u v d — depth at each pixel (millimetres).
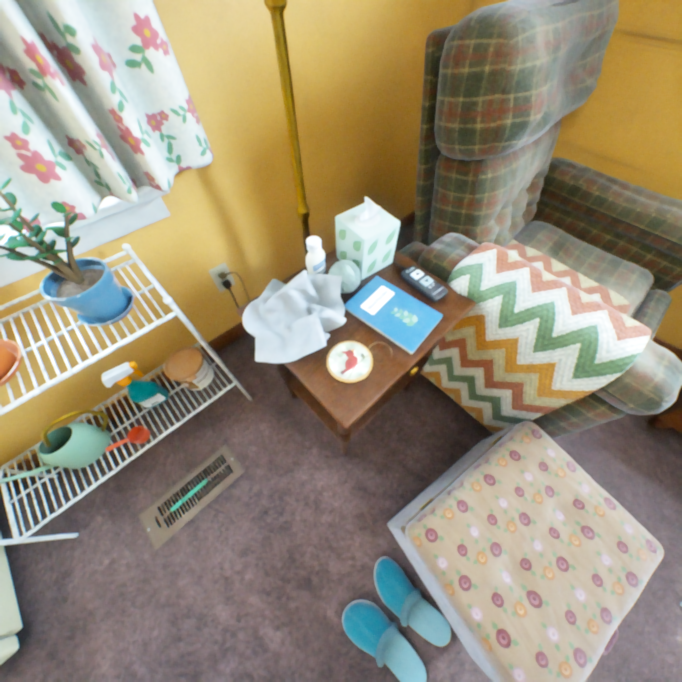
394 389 1005
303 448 1062
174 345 1096
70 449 769
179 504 954
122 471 1013
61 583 845
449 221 847
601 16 653
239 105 741
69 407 947
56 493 974
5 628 738
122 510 948
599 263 965
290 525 930
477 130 621
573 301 639
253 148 836
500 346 724
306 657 767
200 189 804
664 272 947
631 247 972
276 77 761
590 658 501
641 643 788
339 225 669
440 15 999
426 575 675
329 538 912
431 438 1087
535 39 516
